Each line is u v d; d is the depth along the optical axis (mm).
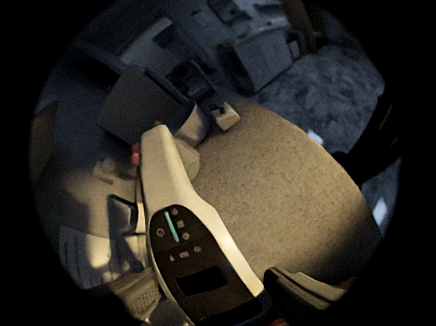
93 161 259
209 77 3161
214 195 234
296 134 181
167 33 2290
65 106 157
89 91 332
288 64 1255
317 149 146
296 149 172
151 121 377
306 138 166
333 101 762
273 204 161
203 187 260
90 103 327
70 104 188
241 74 1347
